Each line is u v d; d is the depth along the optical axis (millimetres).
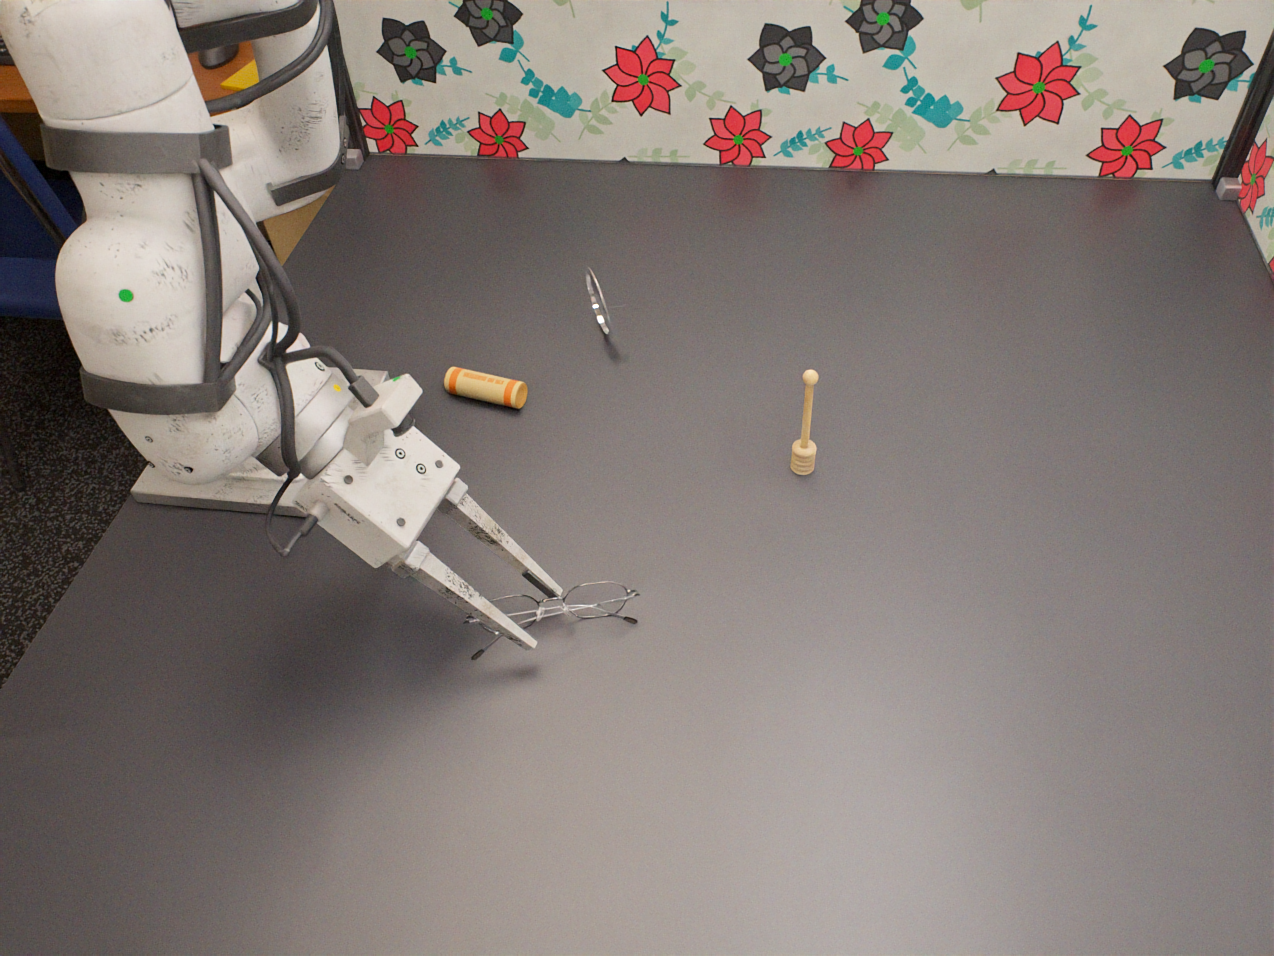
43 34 480
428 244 1152
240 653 780
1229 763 677
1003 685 726
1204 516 823
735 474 882
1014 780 677
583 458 905
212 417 595
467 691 746
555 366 994
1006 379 947
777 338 1005
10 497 2064
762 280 1072
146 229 546
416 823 678
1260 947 599
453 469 724
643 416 938
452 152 1280
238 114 746
